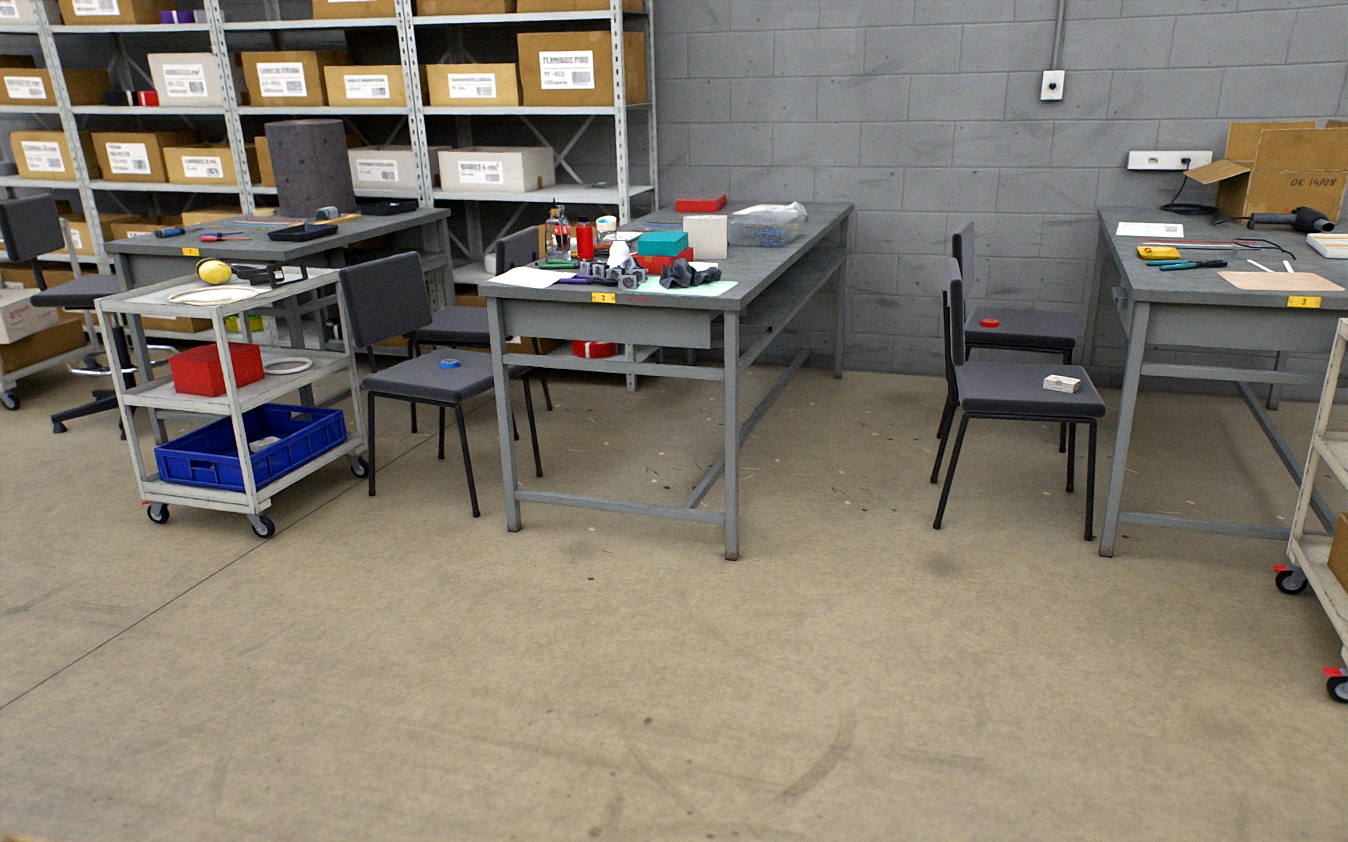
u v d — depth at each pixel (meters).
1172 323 2.765
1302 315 2.660
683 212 4.316
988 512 3.324
